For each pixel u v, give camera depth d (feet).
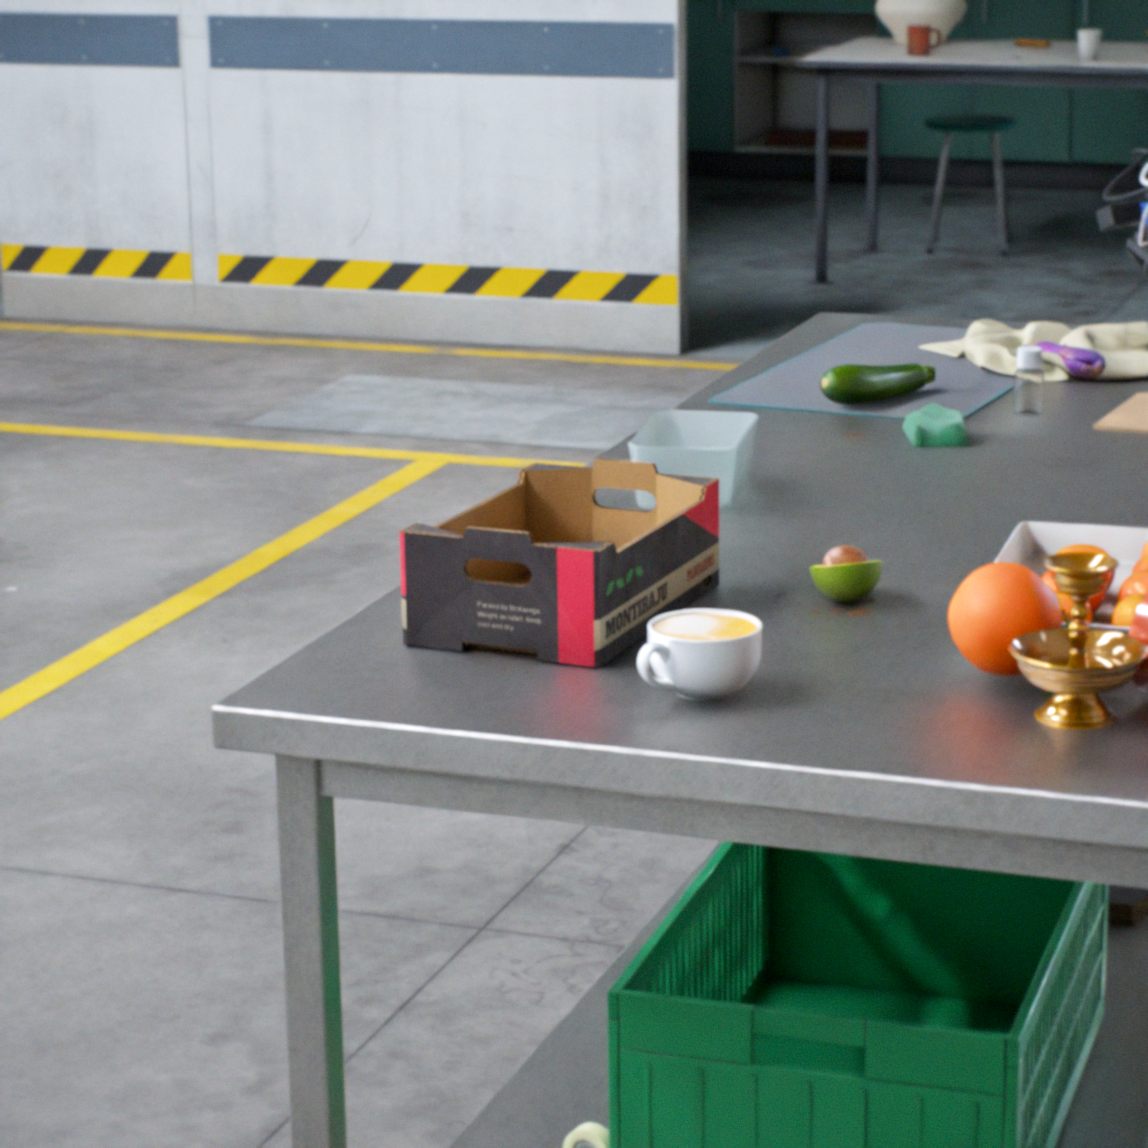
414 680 8.657
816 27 41.076
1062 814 7.644
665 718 8.279
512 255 28.697
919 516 10.454
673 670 8.363
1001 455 11.354
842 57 31.532
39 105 30.066
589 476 9.673
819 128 31.682
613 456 11.428
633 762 8.031
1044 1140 9.719
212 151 29.525
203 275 29.918
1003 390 12.482
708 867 10.384
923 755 7.940
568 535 9.722
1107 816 7.603
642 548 8.957
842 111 41.251
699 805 8.169
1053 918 10.870
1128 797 7.596
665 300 28.269
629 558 8.870
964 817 7.740
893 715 8.277
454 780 8.415
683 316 28.392
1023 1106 9.150
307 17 28.790
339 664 8.822
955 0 32.561
